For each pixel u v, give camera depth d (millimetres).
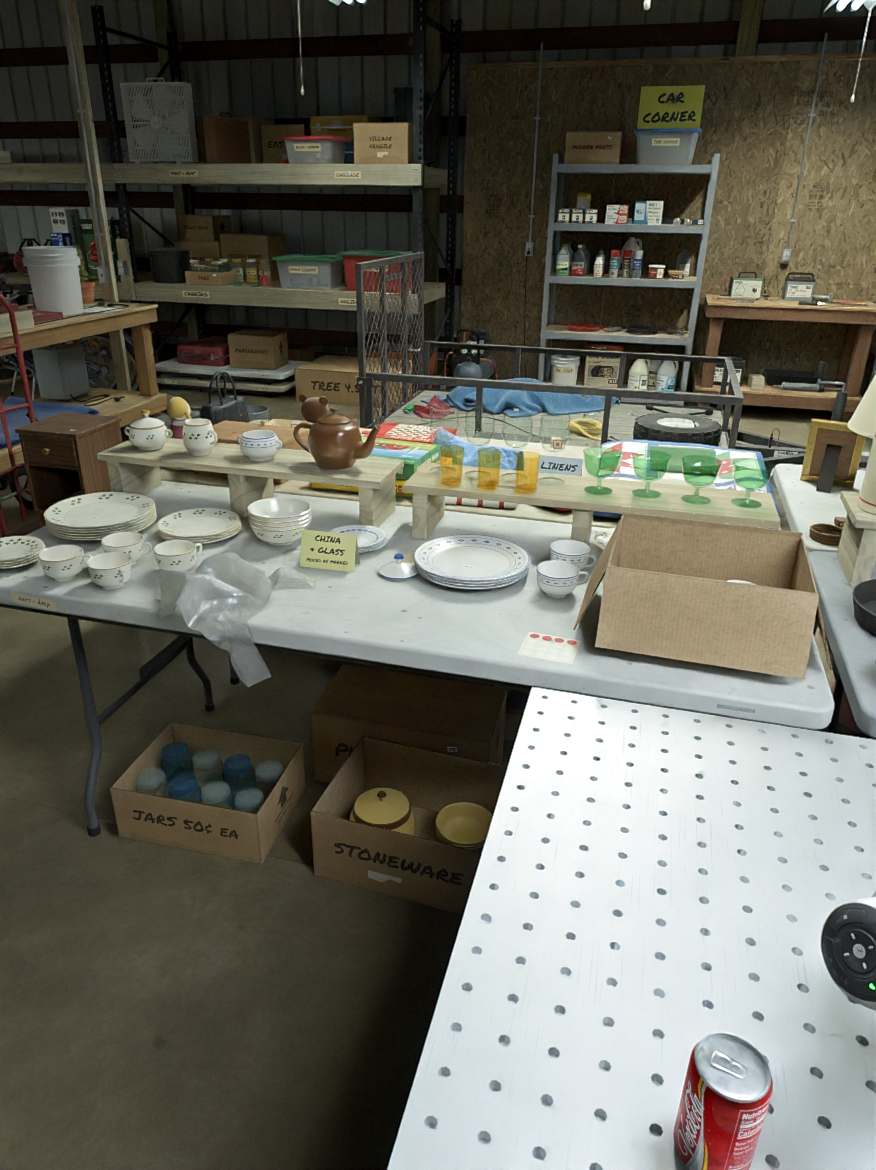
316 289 6359
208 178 6153
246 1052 1594
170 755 2335
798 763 1256
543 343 6643
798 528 2148
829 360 6572
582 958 927
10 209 8111
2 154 6550
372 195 7099
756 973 912
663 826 1125
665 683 1441
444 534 2073
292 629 1607
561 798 1176
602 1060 818
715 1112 675
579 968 915
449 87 6385
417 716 2217
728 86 6018
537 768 1237
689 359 4701
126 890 1962
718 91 6047
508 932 959
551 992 887
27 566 1863
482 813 2119
